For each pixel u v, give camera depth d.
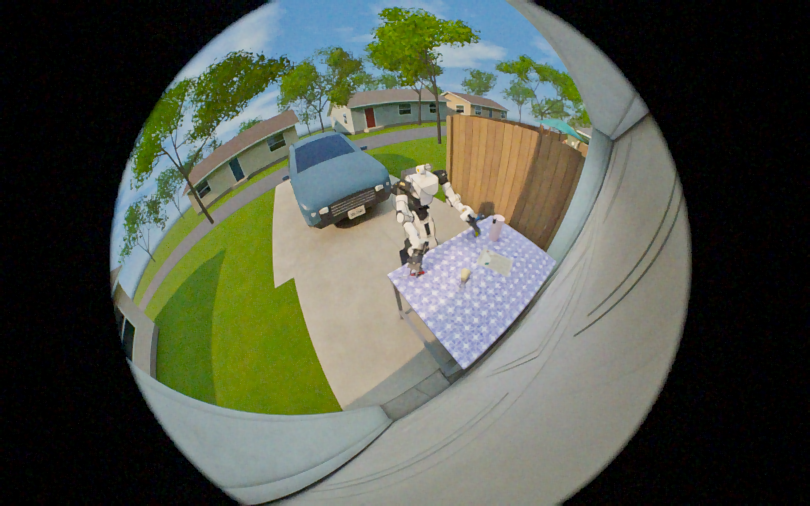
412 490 0.087
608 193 0.401
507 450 0.084
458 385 1.008
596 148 0.623
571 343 0.184
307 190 2.663
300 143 3.331
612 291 0.129
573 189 1.318
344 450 0.395
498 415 0.195
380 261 2.618
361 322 2.002
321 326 1.990
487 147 2.164
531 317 0.912
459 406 0.421
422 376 1.537
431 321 1.128
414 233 1.286
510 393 0.245
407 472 0.154
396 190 1.380
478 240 1.587
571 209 1.171
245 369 1.523
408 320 1.744
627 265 0.106
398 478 0.139
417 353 1.707
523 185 2.008
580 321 0.199
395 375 1.569
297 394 1.406
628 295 0.085
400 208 1.378
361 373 1.599
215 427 0.082
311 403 1.351
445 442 0.215
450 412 0.420
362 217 3.460
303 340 1.867
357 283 2.389
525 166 1.819
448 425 0.303
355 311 2.106
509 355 0.550
